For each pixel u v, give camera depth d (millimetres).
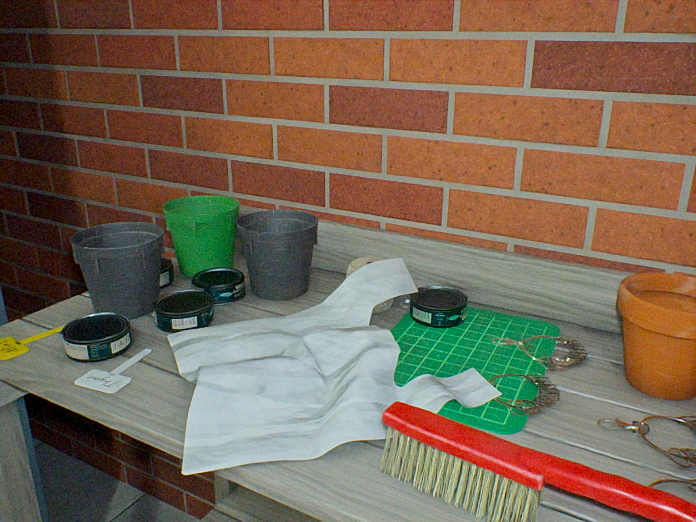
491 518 552
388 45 973
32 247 1626
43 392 759
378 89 1000
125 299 906
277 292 986
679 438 663
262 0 1057
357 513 557
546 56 858
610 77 827
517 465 527
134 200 1371
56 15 1324
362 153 1049
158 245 916
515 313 953
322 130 1076
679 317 673
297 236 949
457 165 972
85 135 1389
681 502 467
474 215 983
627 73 816
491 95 913
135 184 1354
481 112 928
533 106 888
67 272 1580
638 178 847
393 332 885
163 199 1325
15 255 1676
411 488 588
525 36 869
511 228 959
